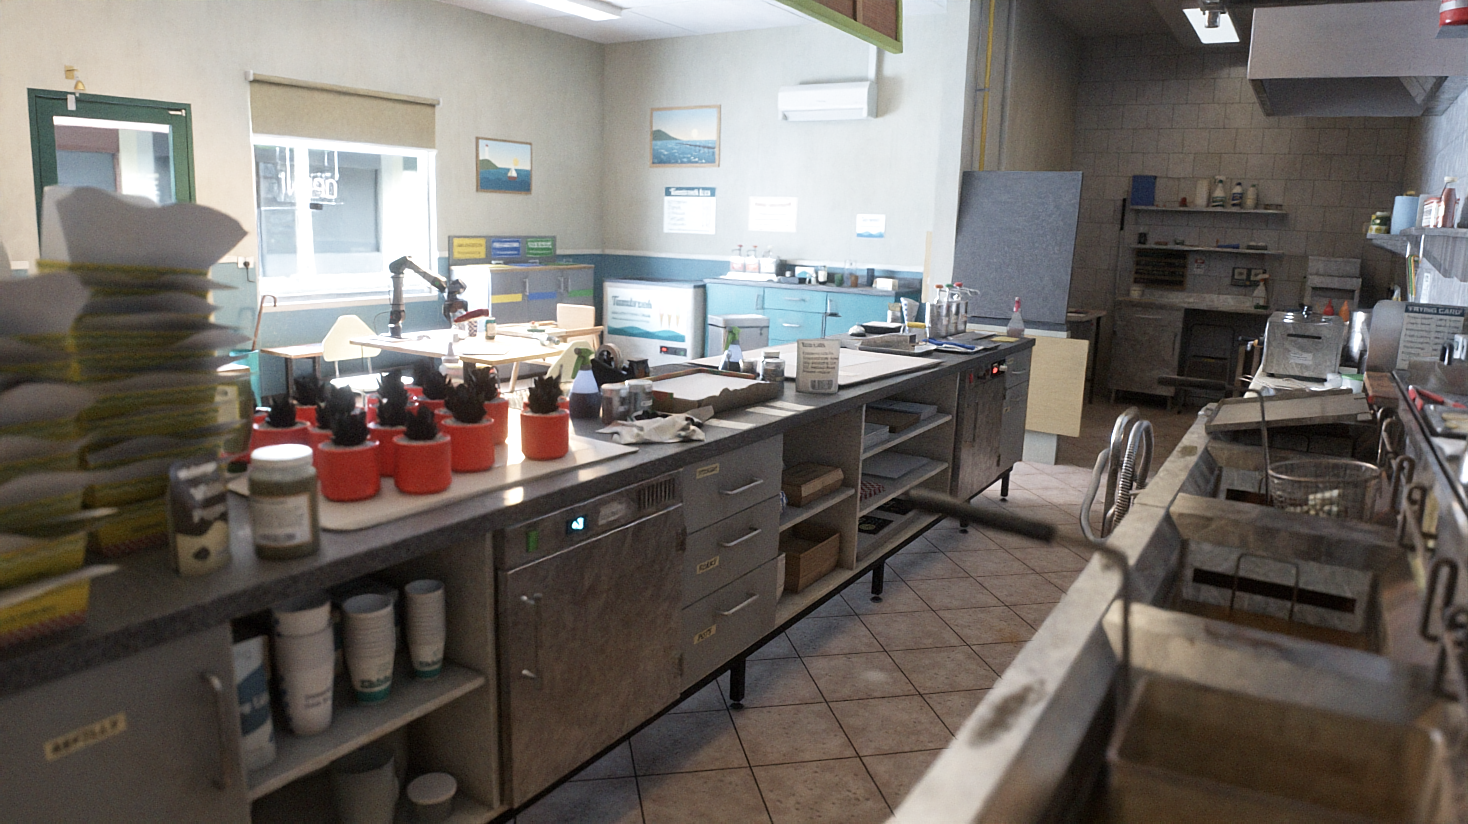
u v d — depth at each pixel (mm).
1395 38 3767
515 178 8428
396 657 1873
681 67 8766
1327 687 1114
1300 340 3554
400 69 7264
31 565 1116
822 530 3284
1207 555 1735
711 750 2537
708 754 2517
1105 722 1192
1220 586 1729
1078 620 1252
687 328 8356
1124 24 7466
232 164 6236
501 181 8292
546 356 4716
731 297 8215
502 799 1886
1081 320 7045
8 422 1071
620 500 2044
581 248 9323
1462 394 2254
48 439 1119
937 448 4042
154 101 5745
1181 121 7718
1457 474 1401
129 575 1346
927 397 4032
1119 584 1386
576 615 1959
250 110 6274
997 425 4423
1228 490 2320
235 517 1625
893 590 3712
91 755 1171
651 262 9282
